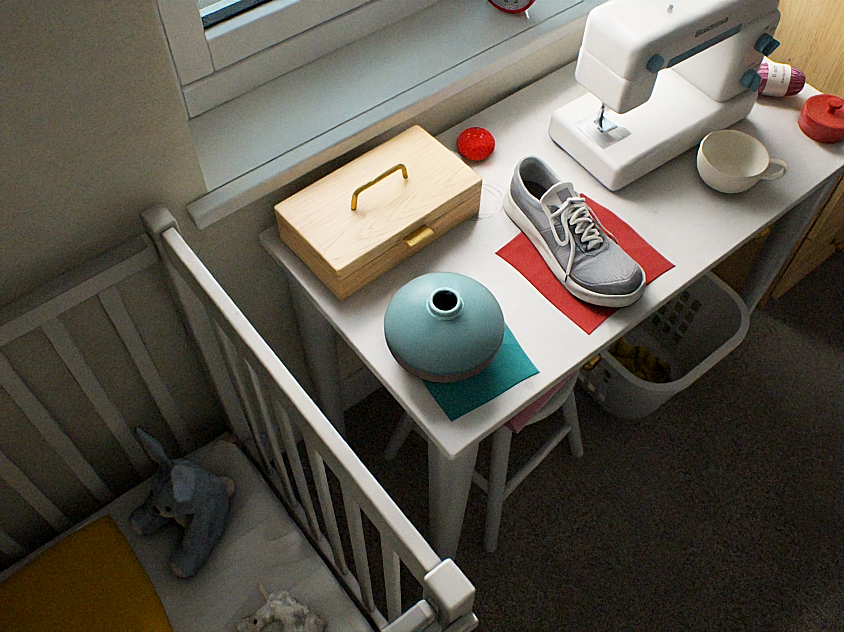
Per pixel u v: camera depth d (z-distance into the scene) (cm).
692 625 164.6
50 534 149.7
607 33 114.7
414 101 128.2
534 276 122.3
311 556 134.6
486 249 125.3
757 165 131.7
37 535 147.2
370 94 129.0
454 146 138.1
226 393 143.4
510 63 137.0
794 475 183.5
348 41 135.6
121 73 94.7
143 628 126.8
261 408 118.8
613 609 166.4
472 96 142.5
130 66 94.8
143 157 105.2
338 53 134.8
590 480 182.6
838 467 184.7
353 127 124.7
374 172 124.1
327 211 119.5
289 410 96.6
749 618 165.4
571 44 151.4
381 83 130.6
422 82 131.0
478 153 133.9
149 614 128.1
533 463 167.2
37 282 107.7
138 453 141.4
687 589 168.8
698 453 186.5
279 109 126.9
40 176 97.0
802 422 191.2
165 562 133.2
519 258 124.2
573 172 134.8
